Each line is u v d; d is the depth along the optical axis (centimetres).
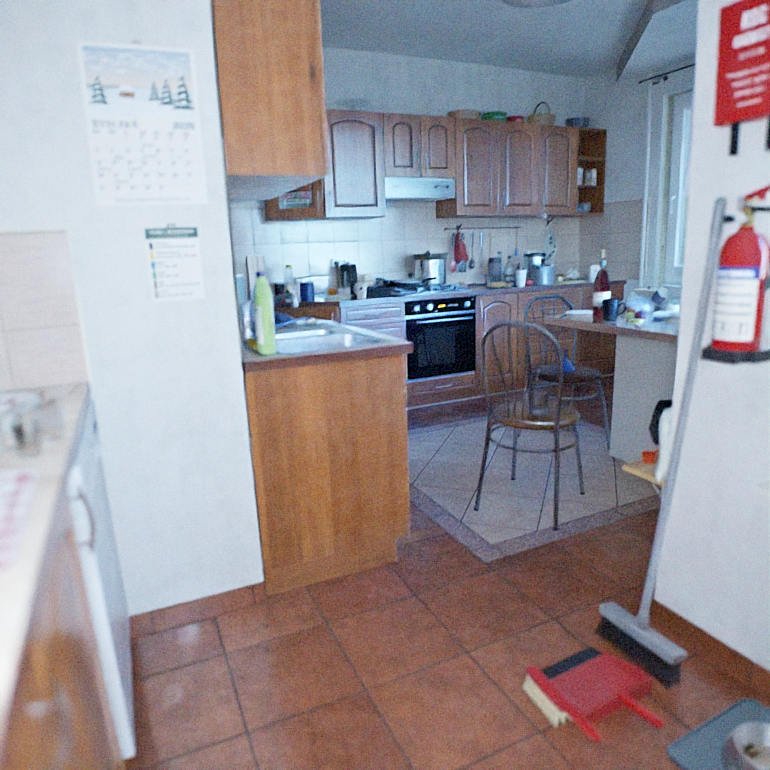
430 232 462.0
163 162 156.3
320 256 427.6
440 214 455.1
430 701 149.5
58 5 138.8
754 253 124.0
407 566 215.4
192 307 167.6
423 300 407.0
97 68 145.1
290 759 133.2
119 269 157.3
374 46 402.0
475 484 287.4
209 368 173.2
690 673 154.1
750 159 131.1
